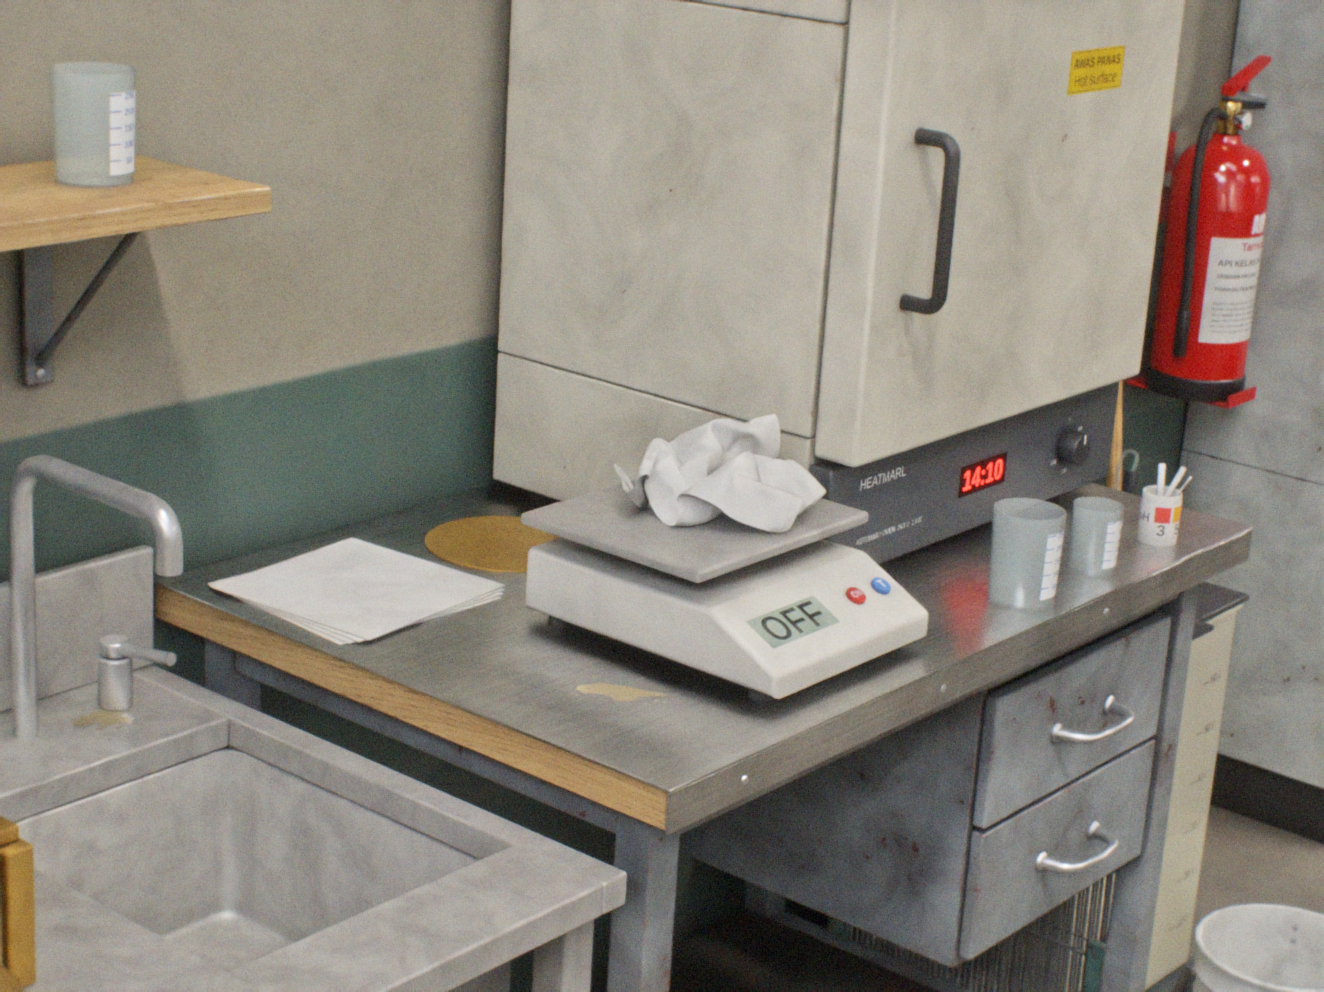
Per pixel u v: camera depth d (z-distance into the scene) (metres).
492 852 2.056
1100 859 2.620
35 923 1.858
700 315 2.431
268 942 2.262
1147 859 2.816
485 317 2.635
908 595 2.301
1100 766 2.682
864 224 2.283
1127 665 2.661
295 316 2.419
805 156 2.309
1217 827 4.044
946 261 2.297
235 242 2.335
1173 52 2.637
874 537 2.452
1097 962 2.993
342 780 2.165
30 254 2.143
